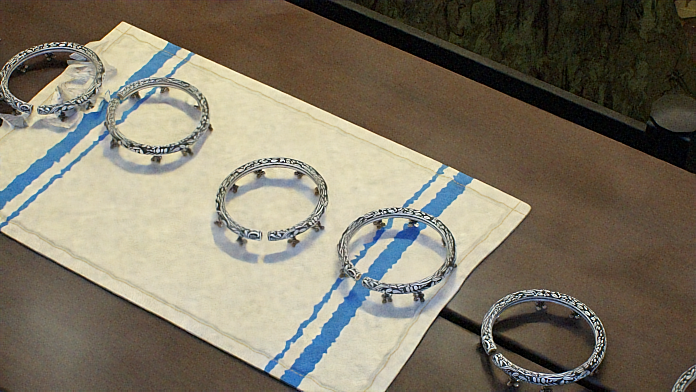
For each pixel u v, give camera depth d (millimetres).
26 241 1039
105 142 1101
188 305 1001
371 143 1099
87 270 1022
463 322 998
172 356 977
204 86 1139
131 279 1016
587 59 2106
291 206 1059
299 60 1161
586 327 990
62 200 1064
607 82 2128
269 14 1196
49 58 1158
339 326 990
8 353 979
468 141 1103
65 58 1163
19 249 1037
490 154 1094
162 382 963
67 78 1145
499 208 1057
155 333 989
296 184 1072
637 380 962
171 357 976
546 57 2071
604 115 1392
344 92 1138
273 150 1095
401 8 1952
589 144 1101
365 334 985
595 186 1073
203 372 968
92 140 1102
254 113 1120
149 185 1073
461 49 1450
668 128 1335
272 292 1009
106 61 1151
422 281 996
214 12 1198
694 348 979
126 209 1058
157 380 964
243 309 999
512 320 994
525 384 961
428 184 1072
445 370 969
